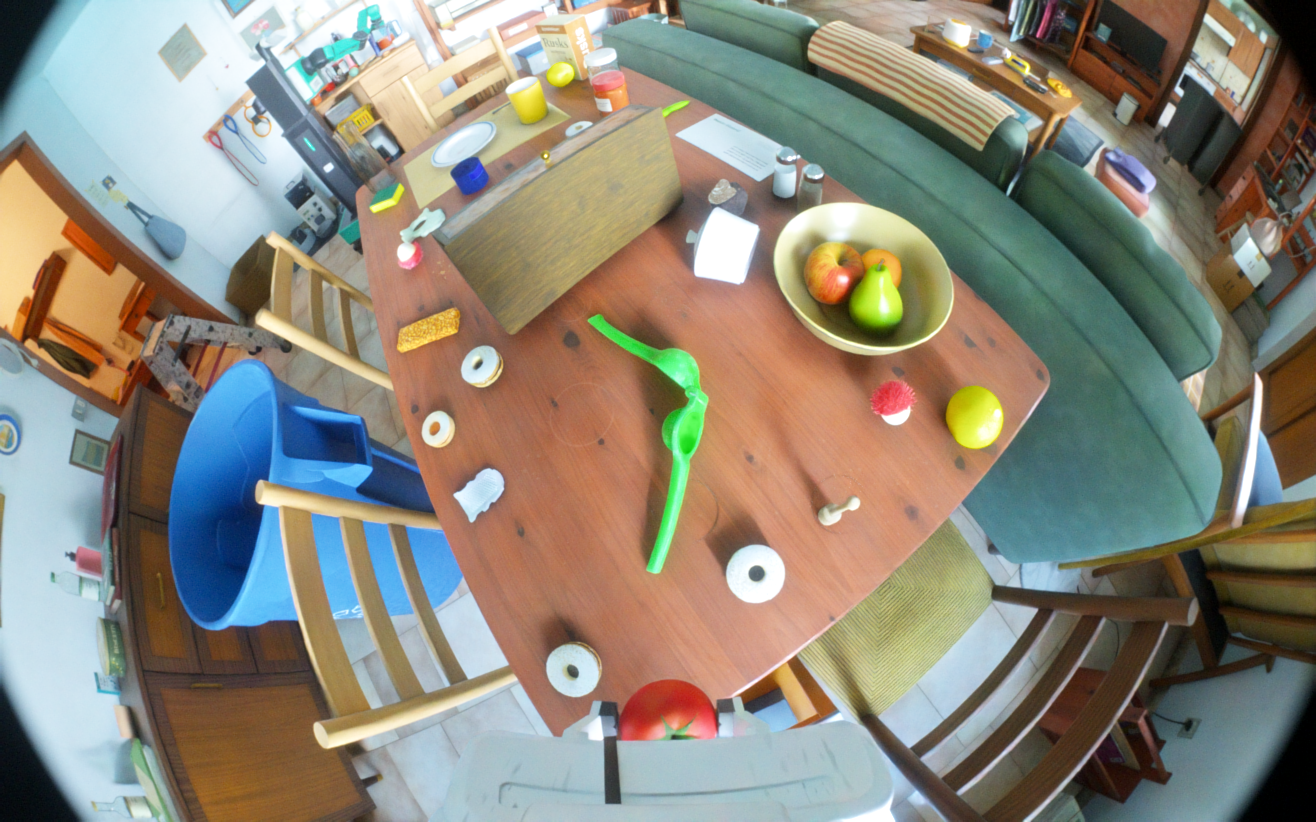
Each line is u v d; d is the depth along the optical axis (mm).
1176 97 1681
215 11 773
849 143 622
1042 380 429
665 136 526
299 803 515
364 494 804
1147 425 341
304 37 1360
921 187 552
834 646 600
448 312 612
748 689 834
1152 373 346
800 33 700
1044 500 614
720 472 463
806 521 425
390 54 1593
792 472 449
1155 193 1341
